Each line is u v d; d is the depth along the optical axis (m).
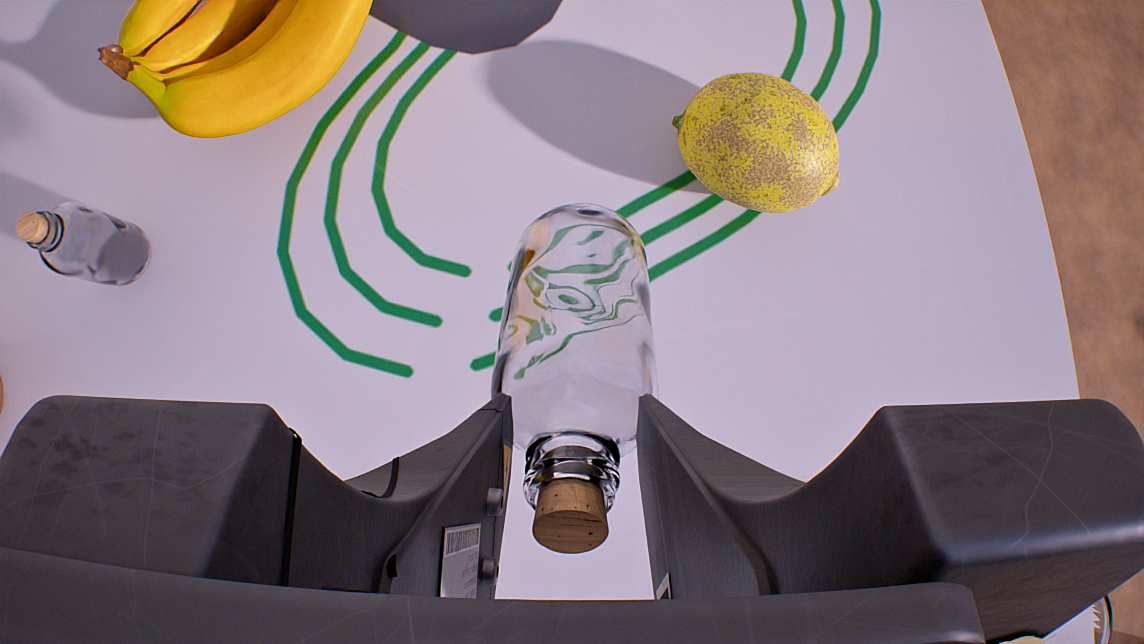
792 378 0.408
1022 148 0.434
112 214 0.373
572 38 0.406
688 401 0.401
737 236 0.409
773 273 0.410
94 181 0.372
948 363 0.419
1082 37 1.417
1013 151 0.433
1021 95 1.383
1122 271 1.390
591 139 0.403
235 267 0.380
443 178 0.394
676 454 0.102
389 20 0.396
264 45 0.339
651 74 0.409
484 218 0.395
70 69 0.373
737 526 0.072
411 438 0.385
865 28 0.426
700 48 0.413
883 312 0.416
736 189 0.361
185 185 0.379
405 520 0.069
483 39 0.400
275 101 0.338
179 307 0.375
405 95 0.394
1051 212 1.374
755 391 0.405
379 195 0.390
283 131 0.386
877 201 0.419
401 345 0.387
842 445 0.409
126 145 0.376
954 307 0.421
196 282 0.377
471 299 0.392
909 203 0.422
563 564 0.389
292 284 0.382
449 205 0.393
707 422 0.401
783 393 0.407
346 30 0.339
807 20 0.422
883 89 0.425
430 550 0.076
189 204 0.378
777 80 0.355
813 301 0.412
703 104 0.355
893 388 0.414
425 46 0.397
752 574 0.063
